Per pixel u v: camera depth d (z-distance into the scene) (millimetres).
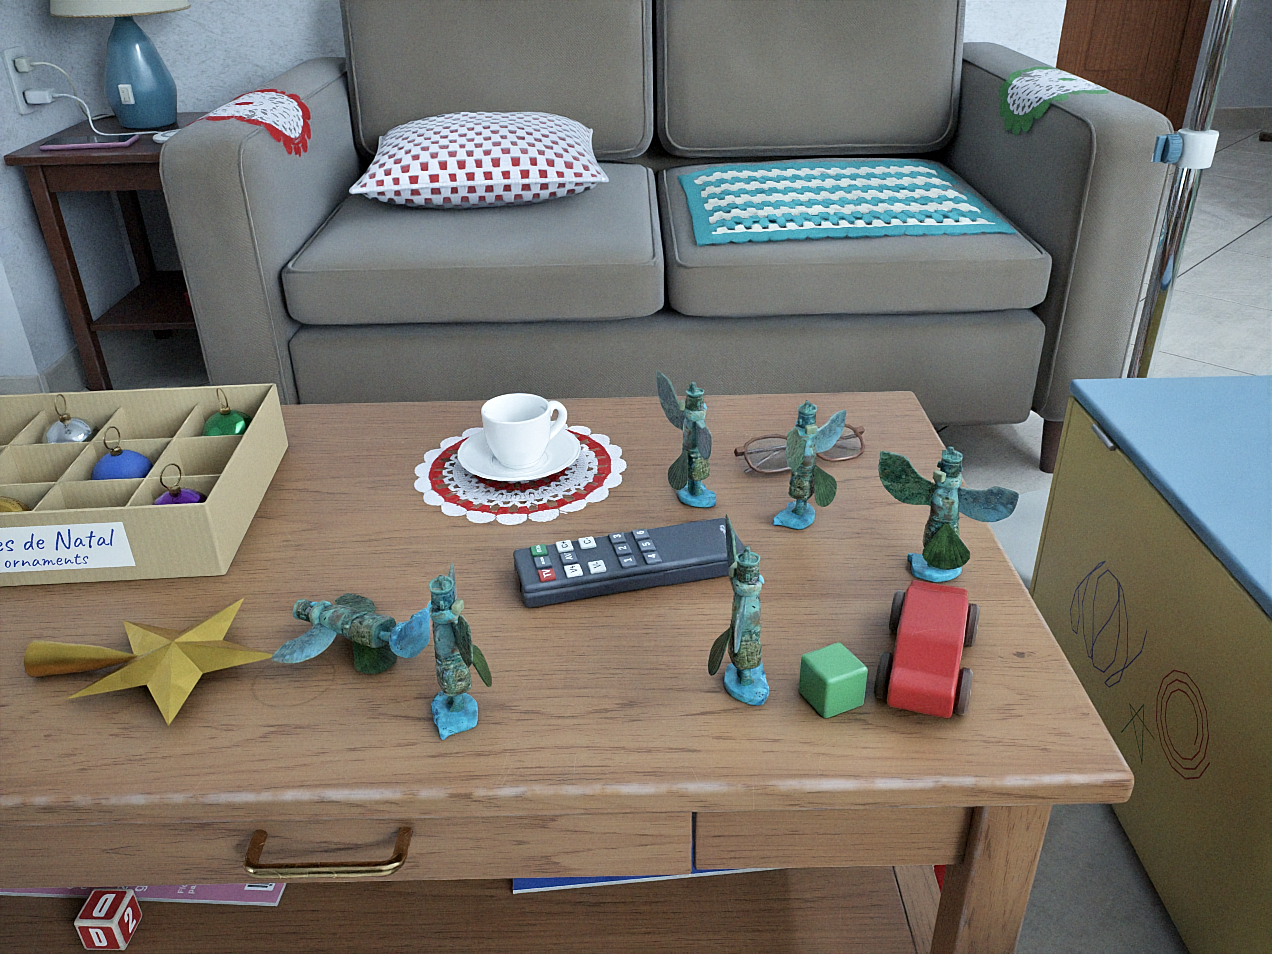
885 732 655
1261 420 1104
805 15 1933
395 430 1036
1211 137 1271
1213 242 2928
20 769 643
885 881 905
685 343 1641
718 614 764
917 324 1640
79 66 2232
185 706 689
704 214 1706
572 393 1682
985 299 1578
